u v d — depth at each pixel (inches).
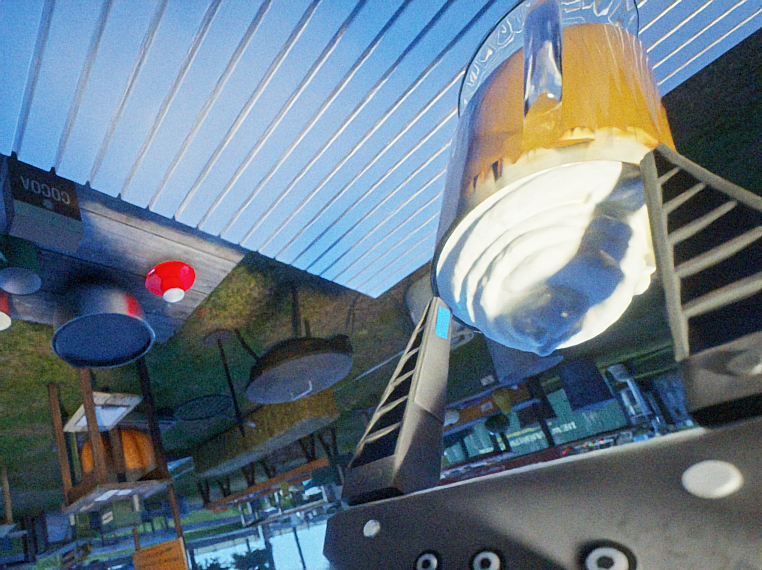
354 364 135.36
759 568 2.11
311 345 80.00
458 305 6.25
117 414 96.78
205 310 85.77
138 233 34.71
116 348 42.68
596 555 2.73
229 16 17.15
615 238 4.71
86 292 36.32
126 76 18.38
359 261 35.62
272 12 17.36
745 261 3.13
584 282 4.78
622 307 4.97
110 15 16.25
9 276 34.07
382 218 31.08
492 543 3.41
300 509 322.06
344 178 26.64
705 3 21.26
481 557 3.41
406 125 24.20
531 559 3.08
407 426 5.38
